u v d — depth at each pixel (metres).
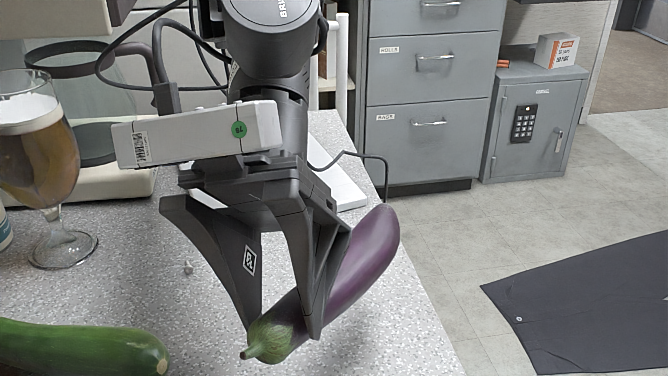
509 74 2.281
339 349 0.516
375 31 1.940
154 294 0.577
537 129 2.407
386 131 2.155
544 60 2.340
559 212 2.324
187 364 0.501
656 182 2.533
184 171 0.349
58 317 0.549
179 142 0.293
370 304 0.567
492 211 2.328
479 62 2.080
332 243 0.397
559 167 2.541
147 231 0.669
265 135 0.282
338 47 1.015
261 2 0.316
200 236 0.355
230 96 0.384
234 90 0.381
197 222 0.344
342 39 1.006
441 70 2.067
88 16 0.596
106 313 0.554
